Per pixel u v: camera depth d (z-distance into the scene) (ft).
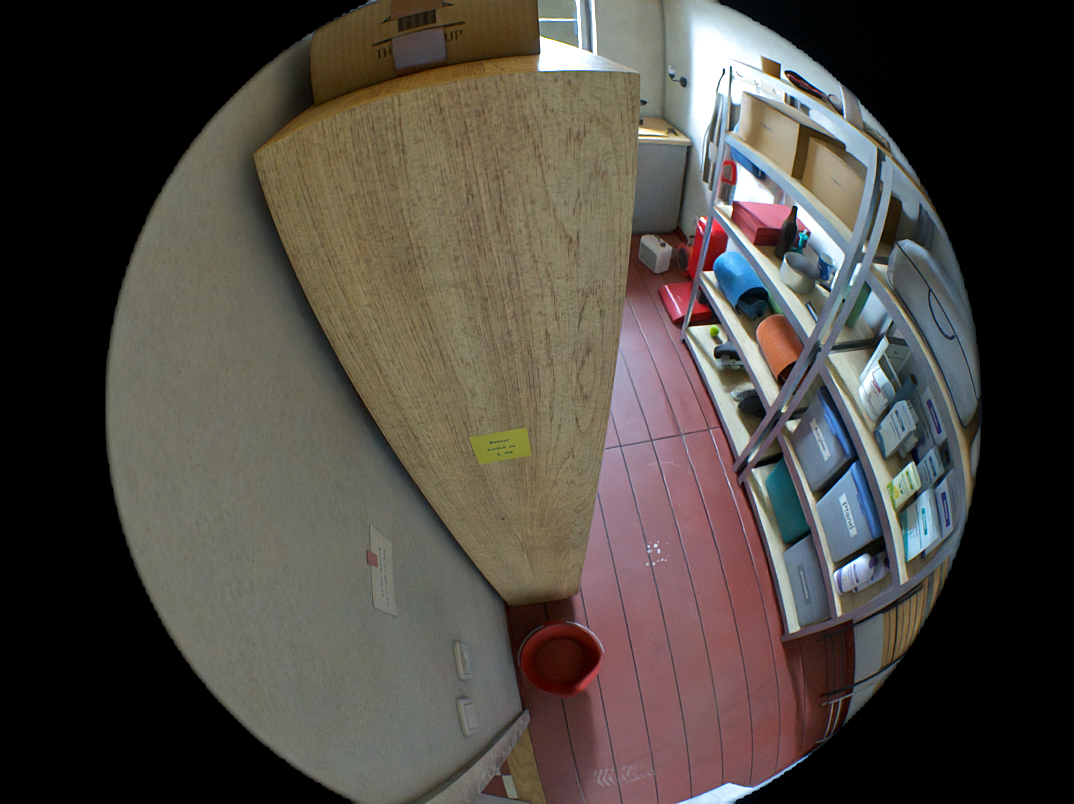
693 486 6.587
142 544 0.312
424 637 1.795
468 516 2.589
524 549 3.326
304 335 1.181
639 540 6.156
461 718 1.865
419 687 1.484
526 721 4.206
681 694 4.716
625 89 0.762
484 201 0.991
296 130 0.682
